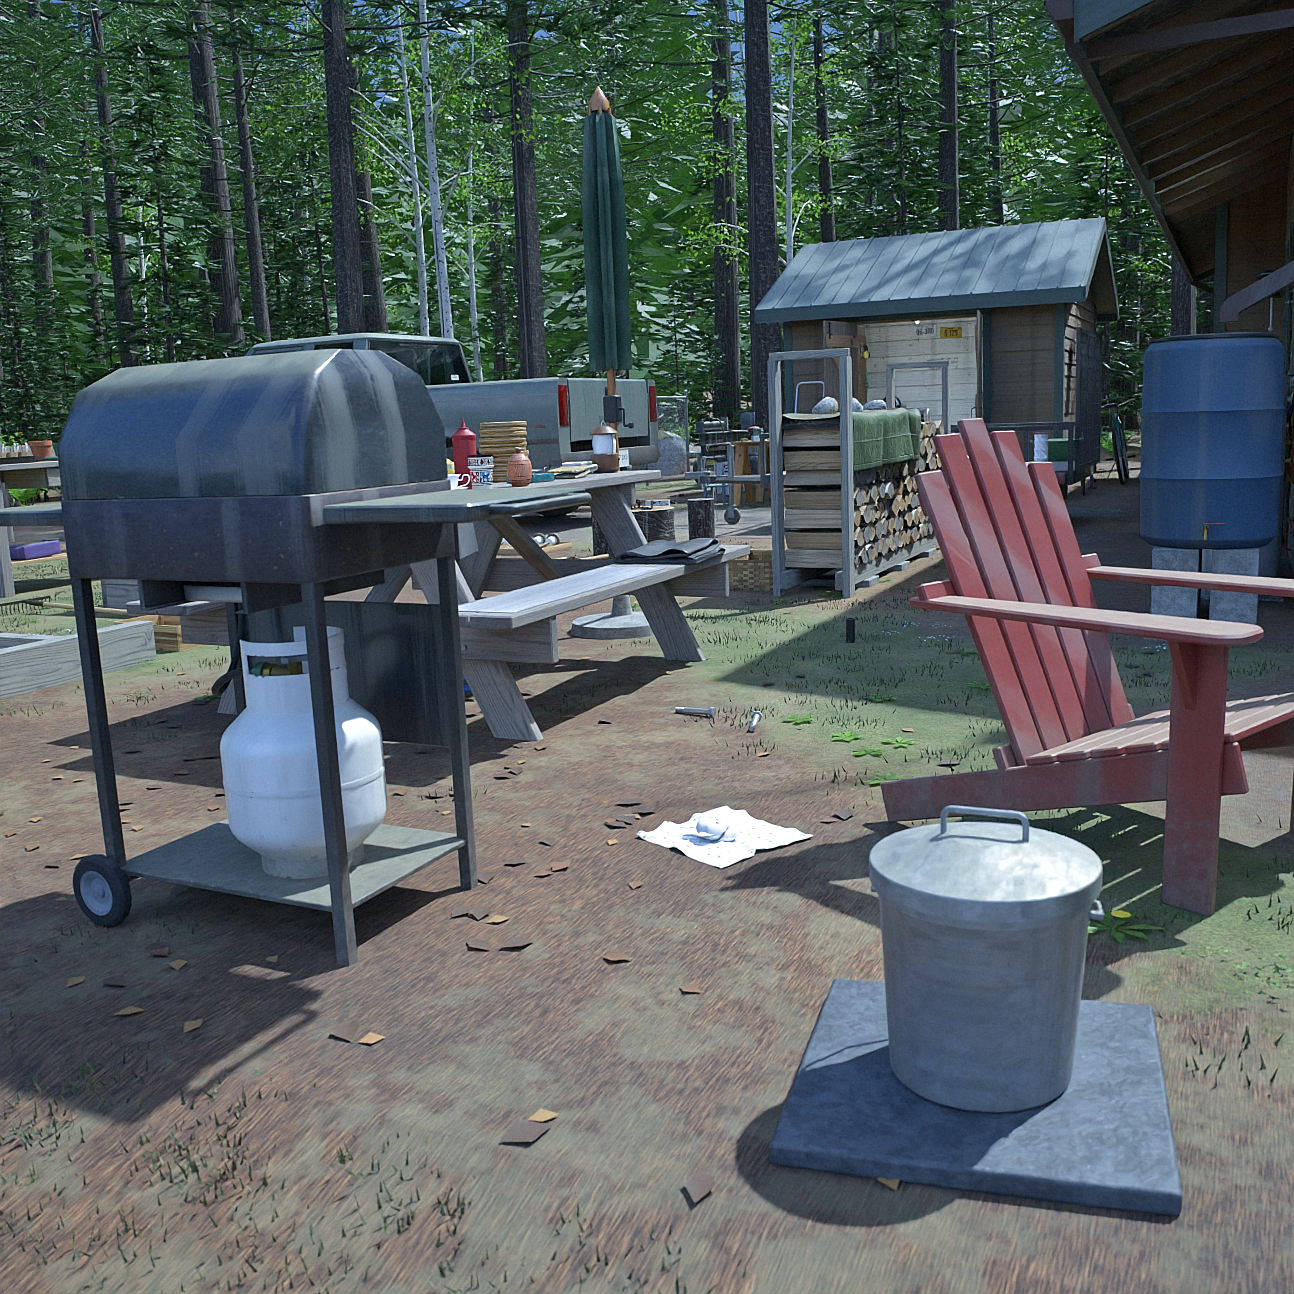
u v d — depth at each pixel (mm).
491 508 2014
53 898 2620
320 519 2110
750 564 6786
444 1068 1864
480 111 43295
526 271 20775
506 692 3799
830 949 2226
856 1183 1539
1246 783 2223
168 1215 1600
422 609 2536
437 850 2510
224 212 24787
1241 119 7619
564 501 2139
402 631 2568
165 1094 1836
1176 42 5167
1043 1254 1386
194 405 2183
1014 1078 1600
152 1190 1647
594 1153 1629
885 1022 1881
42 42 24296
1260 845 2631
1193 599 5278
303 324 26544
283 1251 1521
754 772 3354
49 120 36511
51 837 3033
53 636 5677
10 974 2244
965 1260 1384
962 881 1573
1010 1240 1414
